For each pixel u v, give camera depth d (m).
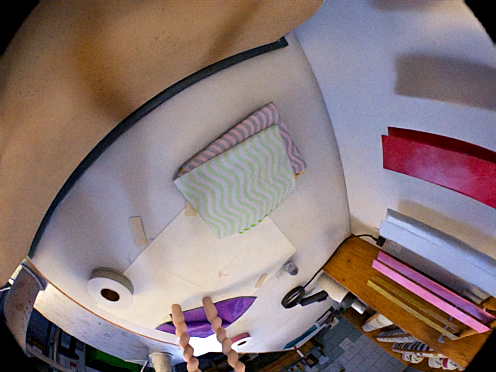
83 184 0.155
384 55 0.146
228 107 0.229
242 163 0.239
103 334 0.285
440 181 0.078
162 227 0.231
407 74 0.135
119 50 0.054
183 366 1.765
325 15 0.162
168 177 0.217
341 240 0.538
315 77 0.286
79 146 0.098
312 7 0.103
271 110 0.228
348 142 0.341
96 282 0.165
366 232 0.484
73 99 0.052
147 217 0.216
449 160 0.063
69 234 0.150
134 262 0.218
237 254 0.315
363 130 0.284
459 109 0.085
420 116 0.158
